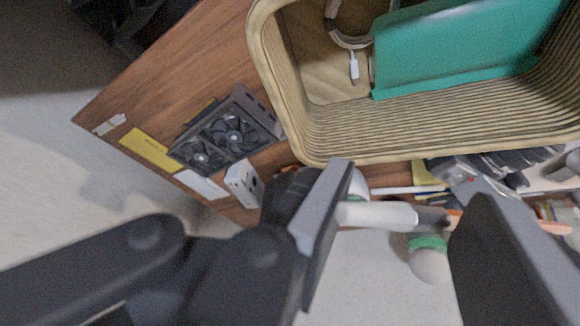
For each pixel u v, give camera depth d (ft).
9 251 2.113
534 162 1.022
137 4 3.248
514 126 0.759
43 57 2.684
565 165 1.260
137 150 1.670
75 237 2.475
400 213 0.177
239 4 0.874
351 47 0.887
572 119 0.704
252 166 1.663
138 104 1.332
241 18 0.911
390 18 0.736
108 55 3.289
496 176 1.101
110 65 3.273
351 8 0.818
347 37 0.868
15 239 2.155
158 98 1.279
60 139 2.592
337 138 0.981
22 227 2.205
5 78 2.393
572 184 1.364
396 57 0.828
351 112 1.048
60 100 2.692
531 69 0.841
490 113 0.815
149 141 1.572
